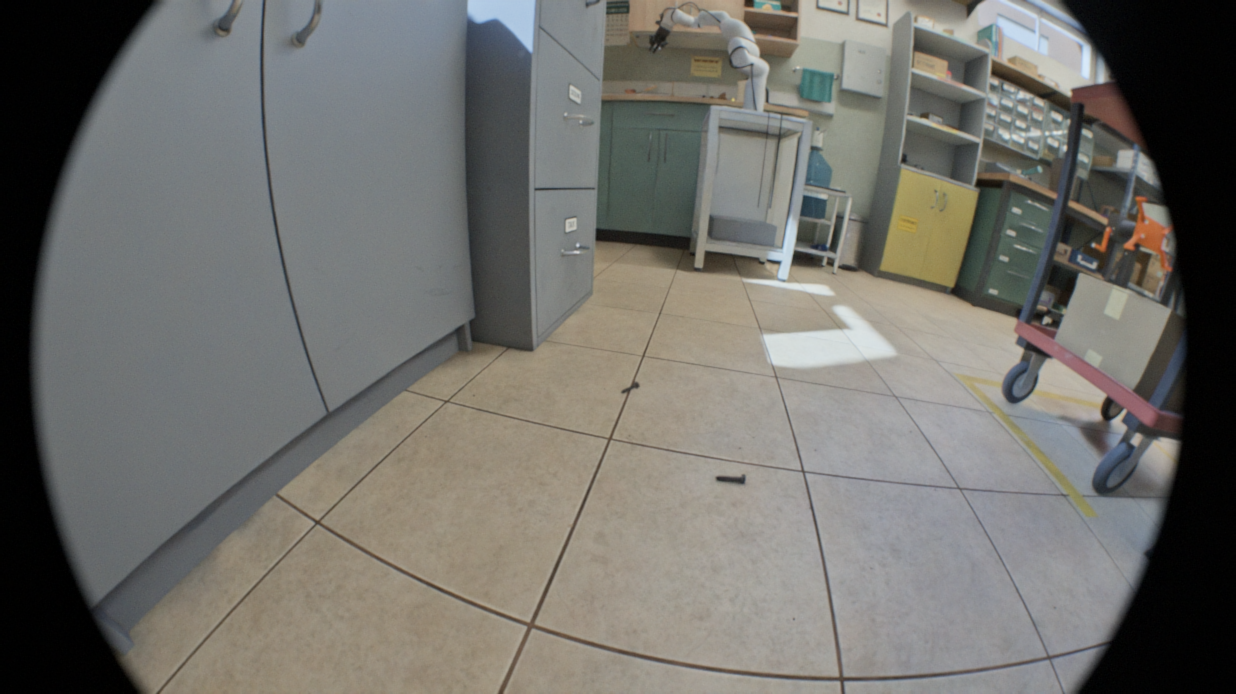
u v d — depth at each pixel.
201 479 0.237
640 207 2.033
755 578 0.333
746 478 0.473
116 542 0.139
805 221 2.308
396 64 0.382
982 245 1.620
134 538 0.157
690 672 0.247
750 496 0.442
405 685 0.213
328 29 0.265
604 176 2.001
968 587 0.274
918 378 0.765
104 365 0.143
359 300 0.443
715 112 1.284
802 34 1.729
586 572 0.341
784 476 0.475
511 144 0.605
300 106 0.278
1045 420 0.577
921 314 1.343
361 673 0.212
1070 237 1.580
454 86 0.511
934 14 1.338
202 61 0.157
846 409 0.634
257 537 0.302
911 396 0.683
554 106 0.652
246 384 0.292
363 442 0.486
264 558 0.282
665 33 1.599
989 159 1.651
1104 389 0.343
